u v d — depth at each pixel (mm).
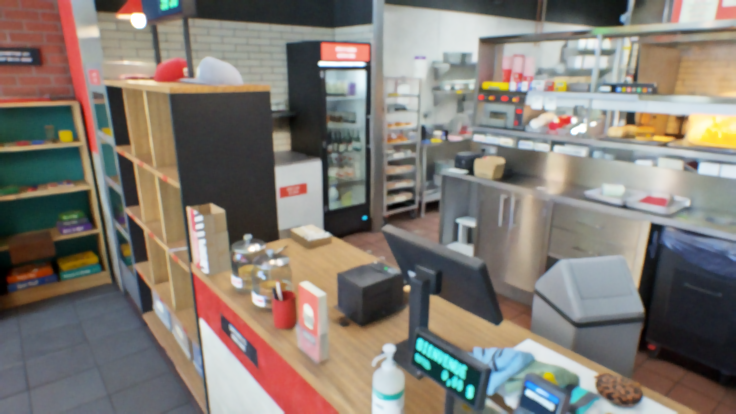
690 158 2839
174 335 2842
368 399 1159
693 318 2607
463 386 898
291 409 1423
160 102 2159
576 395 1108
